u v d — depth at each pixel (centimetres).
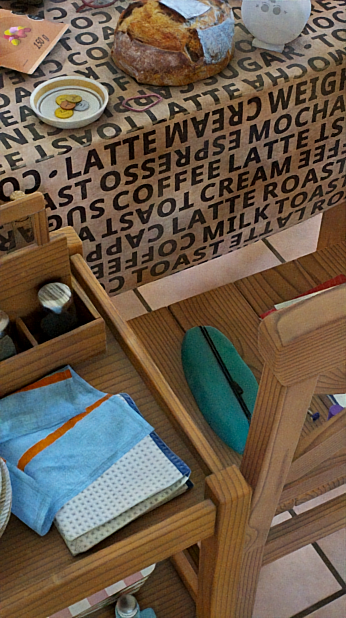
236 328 138.1
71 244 105.1
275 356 77.3
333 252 149.1
